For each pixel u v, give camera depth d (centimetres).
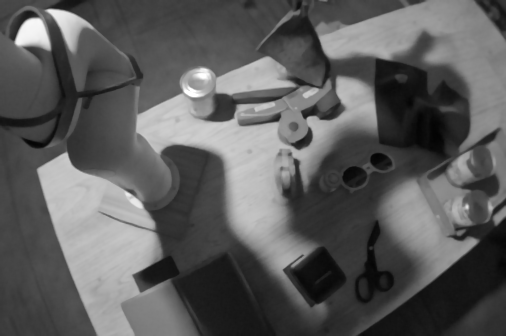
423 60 80.7
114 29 185.0
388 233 67.3
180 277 46.9
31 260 143.4
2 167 156.2
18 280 139.8
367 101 76.1
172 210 64.8
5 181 154.1
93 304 59.9
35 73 25.6
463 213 59.5
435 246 66.8
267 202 68.0
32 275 141.3
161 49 181.5
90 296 60.3
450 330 143.6
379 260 65.5
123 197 64.9
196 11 190.9
